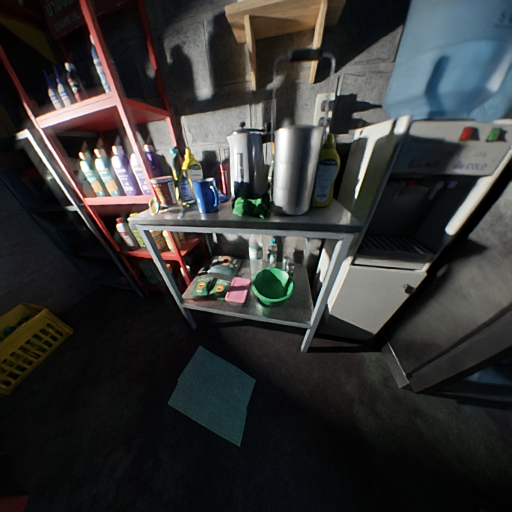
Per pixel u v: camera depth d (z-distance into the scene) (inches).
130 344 35.49
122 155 25.27
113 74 17.41
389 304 24.33
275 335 35.64
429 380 19.98
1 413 24.73
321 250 38.26
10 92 29.97
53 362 32.41
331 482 18.66
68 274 44.66
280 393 26.81
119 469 20.20
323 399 25.71
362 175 19.33
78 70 26.28
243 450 21.54
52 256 40.75
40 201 37.47
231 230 18.02
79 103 19.62
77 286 47.13
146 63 24.19
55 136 26.23
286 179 14.70
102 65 16.64
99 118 23.15
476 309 15.48
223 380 28.85
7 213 32.10
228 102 25.28
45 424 23.90
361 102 21.83
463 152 12.60
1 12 18.16
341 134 24.58
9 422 23.80
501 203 13.74
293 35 19.46
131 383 28.99
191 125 28.42
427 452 19.67
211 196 18.53
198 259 50.09
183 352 33.54
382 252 19.39
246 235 40.57
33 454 20.92
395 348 26.63
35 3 20.80
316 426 23.10
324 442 21.65
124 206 43.66
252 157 18.03
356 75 20.33
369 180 17.69
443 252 19.54
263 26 18.07
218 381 28.75
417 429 21.64
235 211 17.12
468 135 11.77
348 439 21.66
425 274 19.85
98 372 30.69
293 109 24.09
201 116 27.25
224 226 17.90
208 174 33.25
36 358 33.14
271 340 34.73
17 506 16.18
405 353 24.42
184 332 37.46
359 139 20.45
